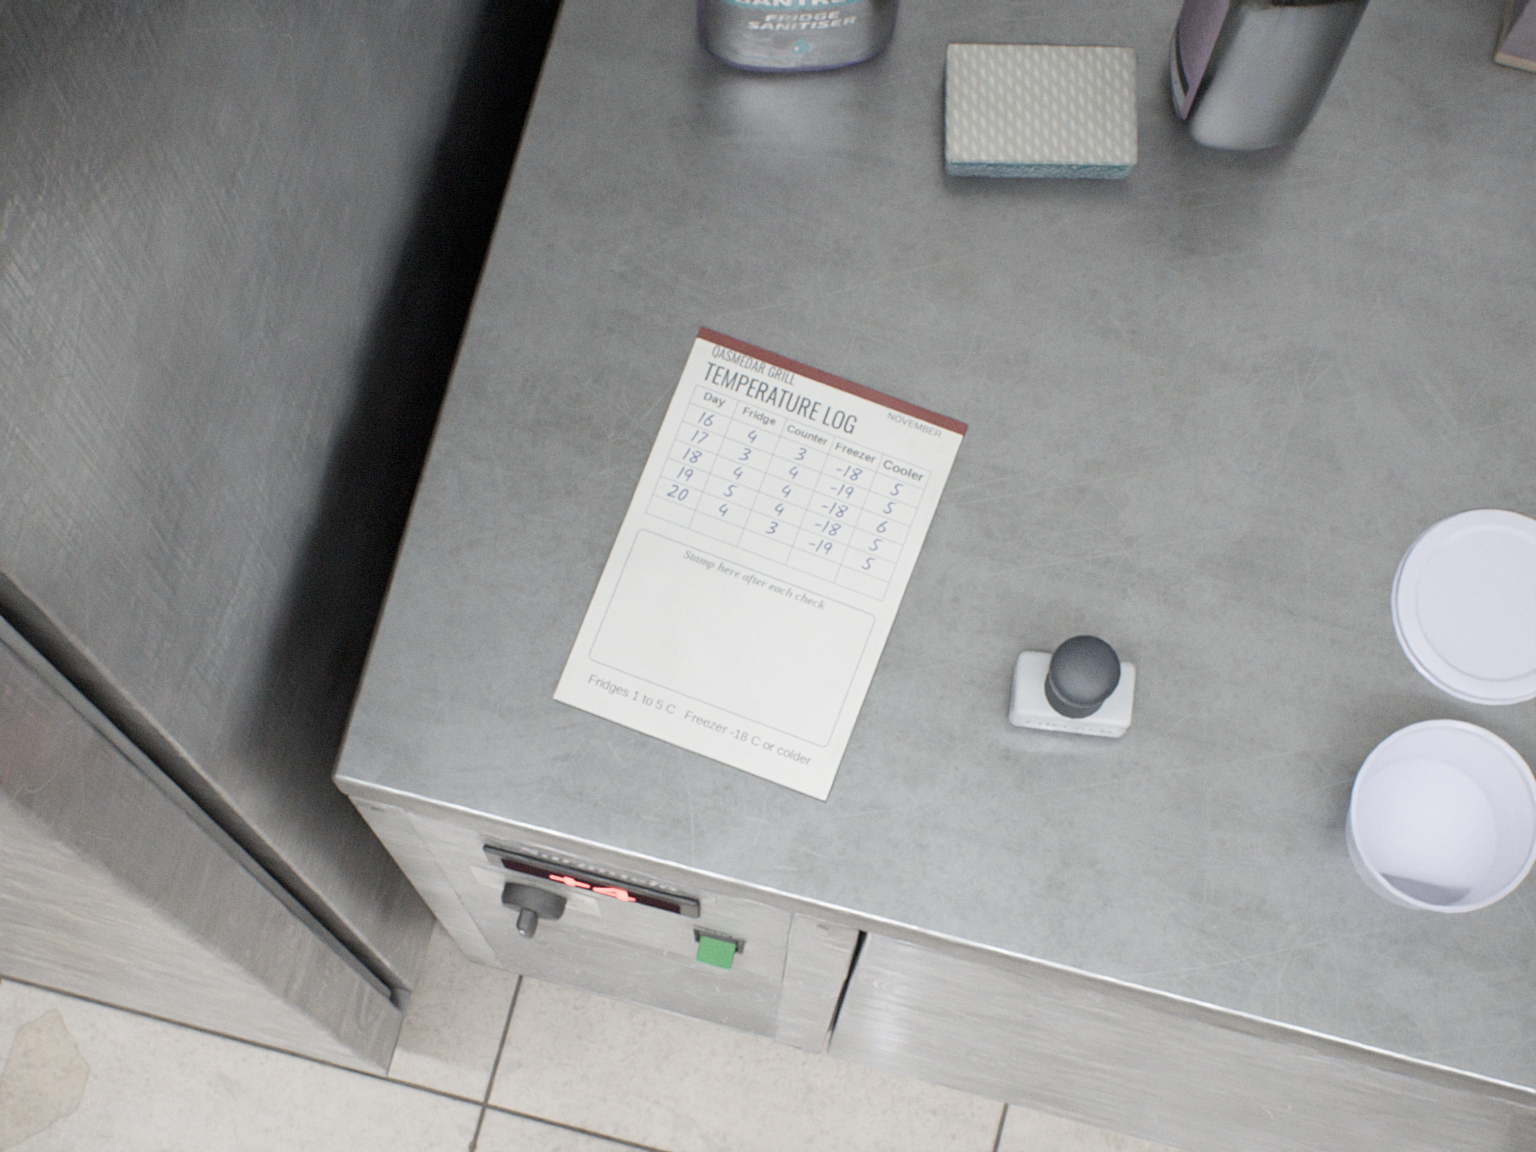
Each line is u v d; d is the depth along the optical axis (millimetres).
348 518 1496
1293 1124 1847
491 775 1482
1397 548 1516
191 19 1009
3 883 1368
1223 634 1505
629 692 1486
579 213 1543
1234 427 1527
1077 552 1512
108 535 1070
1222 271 1544
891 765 1488
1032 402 1527
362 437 1479
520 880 1668
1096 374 1531
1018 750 1490
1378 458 1525
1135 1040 1650
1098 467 1521
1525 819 1447
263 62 1115
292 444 1328
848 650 1493
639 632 1493
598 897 1655
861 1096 2320
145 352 1057
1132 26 1571
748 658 1491
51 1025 2318
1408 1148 1811
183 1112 2307
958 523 1514
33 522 978
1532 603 1507
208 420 1170
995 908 1474
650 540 1502
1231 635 1505
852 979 1730
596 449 1518
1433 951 1474
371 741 1485
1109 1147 2316
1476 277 1546
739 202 1546
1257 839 1484
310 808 1595
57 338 953
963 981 1597
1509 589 1508
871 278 1539
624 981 2059
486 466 1515
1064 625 1504
